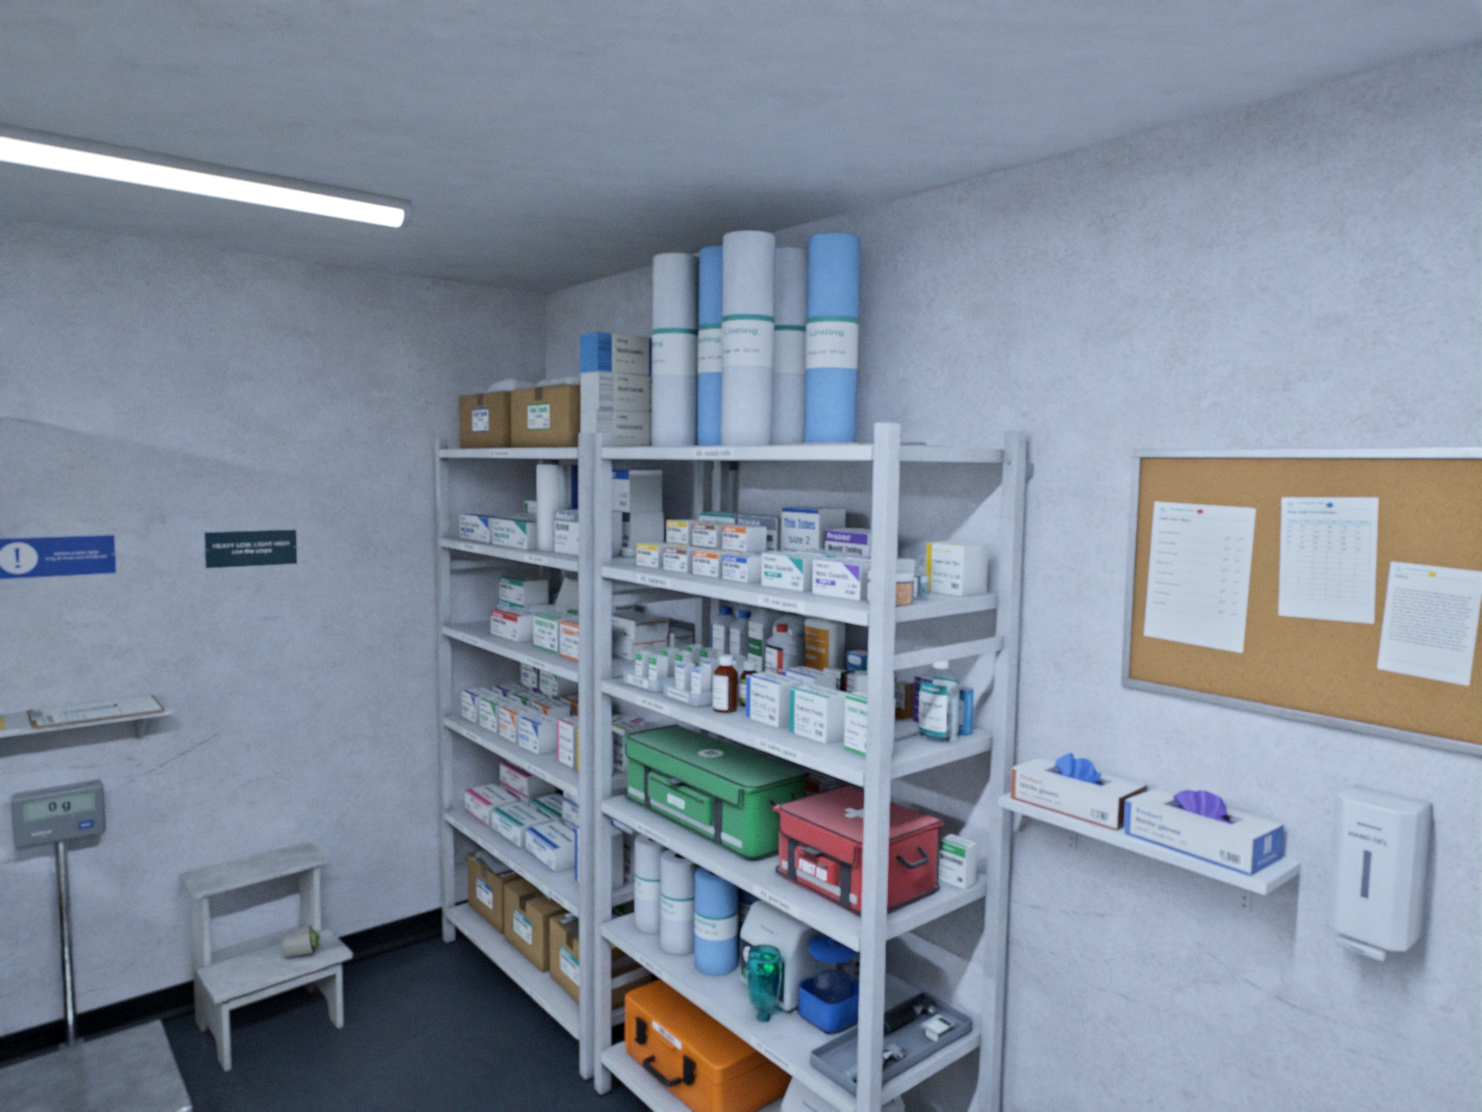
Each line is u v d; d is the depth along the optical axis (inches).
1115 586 77.30
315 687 130.62
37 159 77.23
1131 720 76.79
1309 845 66.99
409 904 141.65
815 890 81.96
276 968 115.74
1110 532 77.41
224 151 81.37
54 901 113.53
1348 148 63.10
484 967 135.20
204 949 115.76
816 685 85.29
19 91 68.56
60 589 111.48
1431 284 59.95
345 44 60.06
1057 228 79.76
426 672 140.47
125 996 119.04
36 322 108.08
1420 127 60.00
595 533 102.89
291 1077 110.60
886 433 70.26
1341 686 64.62
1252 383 68.44
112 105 71.05
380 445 133.61
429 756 141.80
